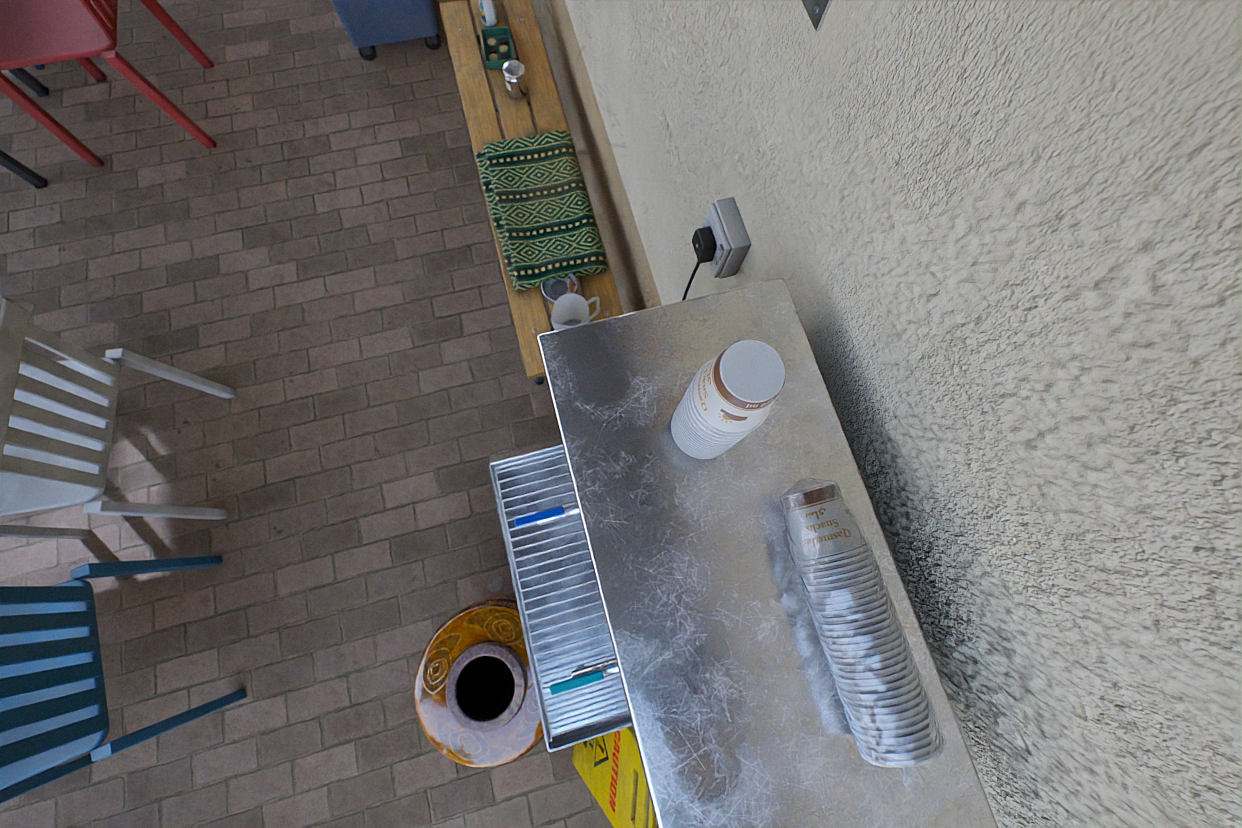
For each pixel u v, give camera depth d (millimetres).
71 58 1724
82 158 2032
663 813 422
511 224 1536
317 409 1859
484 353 1942
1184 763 320
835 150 505
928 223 413
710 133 787
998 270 362
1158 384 283
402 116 2215
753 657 457
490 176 1574
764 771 434
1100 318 304
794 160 580
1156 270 271
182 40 2113
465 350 1942
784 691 451
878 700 396
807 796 430
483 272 2033
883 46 414
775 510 493
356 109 2215
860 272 514
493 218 1550
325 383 1886
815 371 533
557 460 1087
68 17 1747
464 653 1231
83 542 1706
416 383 1900
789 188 605
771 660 457
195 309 1941
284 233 2042
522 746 1204
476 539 1761
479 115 1690
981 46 334
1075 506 349
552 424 1880
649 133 1096
